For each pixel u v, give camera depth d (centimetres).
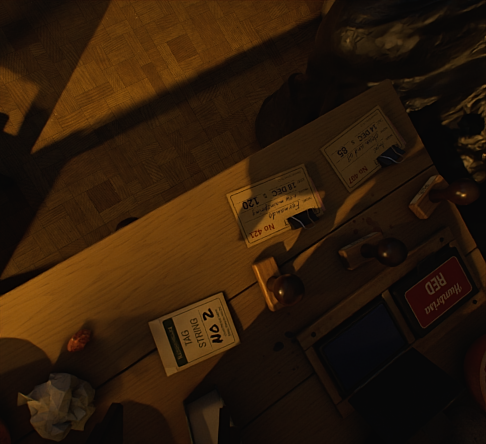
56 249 104.7
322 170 43.9
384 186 45.9
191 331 38.2
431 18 52.8
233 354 40.1
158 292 38.5
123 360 37.3
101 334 36.9
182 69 116.6
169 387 38.2
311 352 41.5
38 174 104.6
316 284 42.9
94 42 110.4
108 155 109.6
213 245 40.2
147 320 38.0
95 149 108.8
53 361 35.7
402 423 37.7
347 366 41.9
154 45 114.8
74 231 106.2
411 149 47.2
